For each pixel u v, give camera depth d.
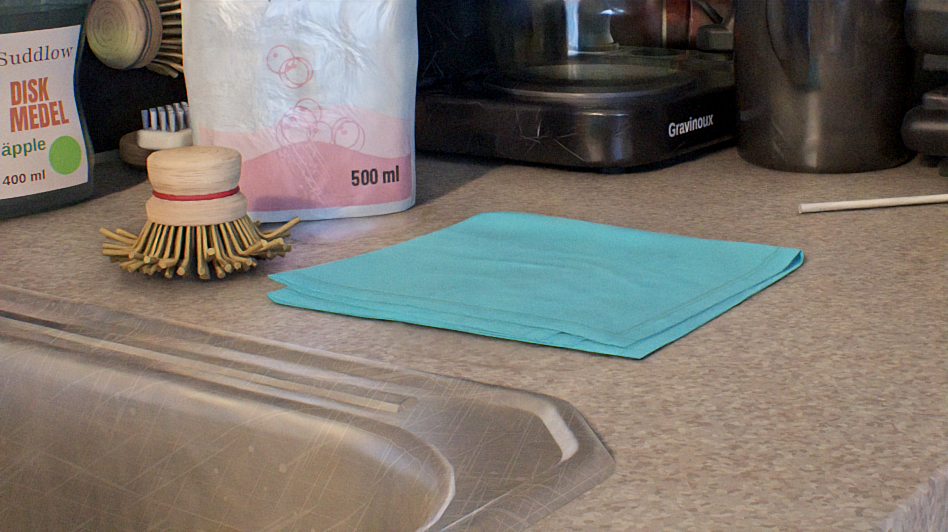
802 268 0.739
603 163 0.942
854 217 0.839
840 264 0.745
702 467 0.501
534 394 0.552
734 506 0.470
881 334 0.636
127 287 0.715
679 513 0.466
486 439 0.519
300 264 0.755
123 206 0.882
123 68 0.950
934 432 0.527
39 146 0.858
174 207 0.720
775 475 0.494
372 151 0.844
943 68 0.926
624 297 0.678
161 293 0.705
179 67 0.971
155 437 0.585
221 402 0.567
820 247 0.777
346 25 0.828
